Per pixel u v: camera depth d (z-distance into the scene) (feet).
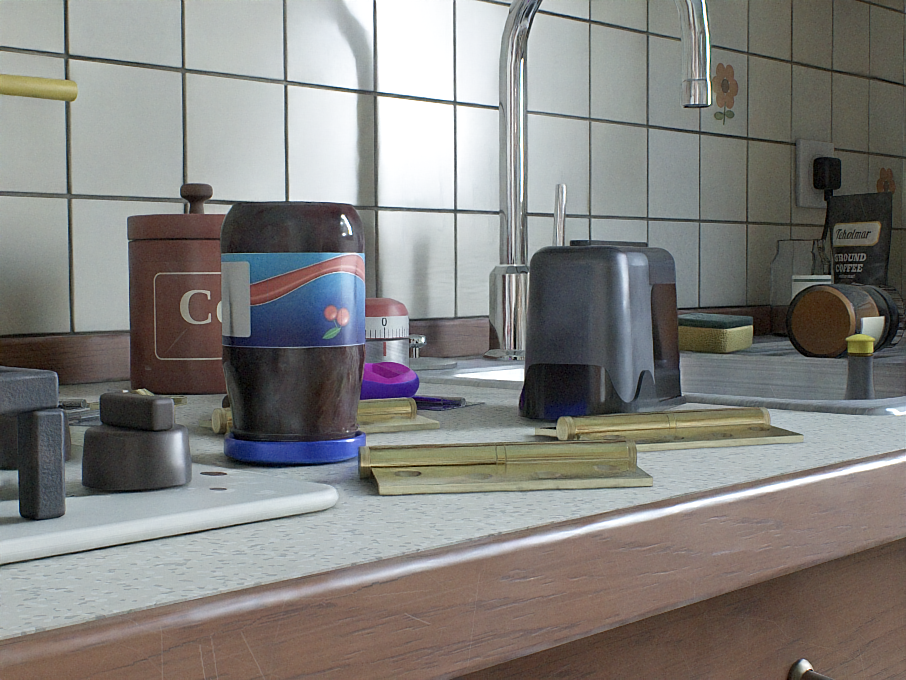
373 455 1.702
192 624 1.058
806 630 2.041
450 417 2.449
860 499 1.827
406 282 4.021
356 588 1.180
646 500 1.553
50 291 3.194
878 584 2.202
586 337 2.335
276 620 1.117
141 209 3.365
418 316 4.061
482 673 1.528
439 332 4.084
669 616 1.785
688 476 1.731
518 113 3.851
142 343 2.957
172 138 3.423
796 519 1.709
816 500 1.743
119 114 3.312
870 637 2.188
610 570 1.438
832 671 2.102
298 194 3.719
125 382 3.279
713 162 5.155
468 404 2.657
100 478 1.487
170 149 3.420
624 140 4.752
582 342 2.339
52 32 3.177
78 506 1.400
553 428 2.138
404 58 3.987
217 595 1.102
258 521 1.436
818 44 5.682
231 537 1.350
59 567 1.217
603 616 1.431
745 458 1.893
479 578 1.292
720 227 5.202
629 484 1.646
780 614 1.986
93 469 1.493
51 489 1.323
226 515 1.390
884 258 5.268
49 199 3.185
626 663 1.721
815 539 1.744
